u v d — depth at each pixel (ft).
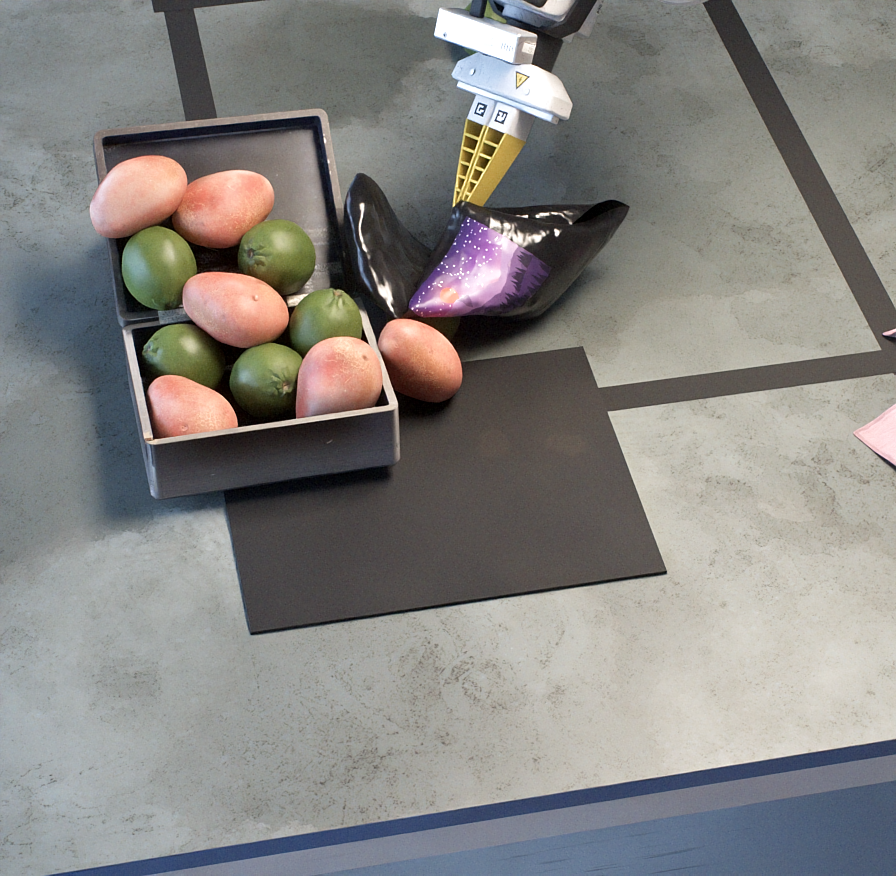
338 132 7.625
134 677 5.971
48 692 5.935
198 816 5.658
